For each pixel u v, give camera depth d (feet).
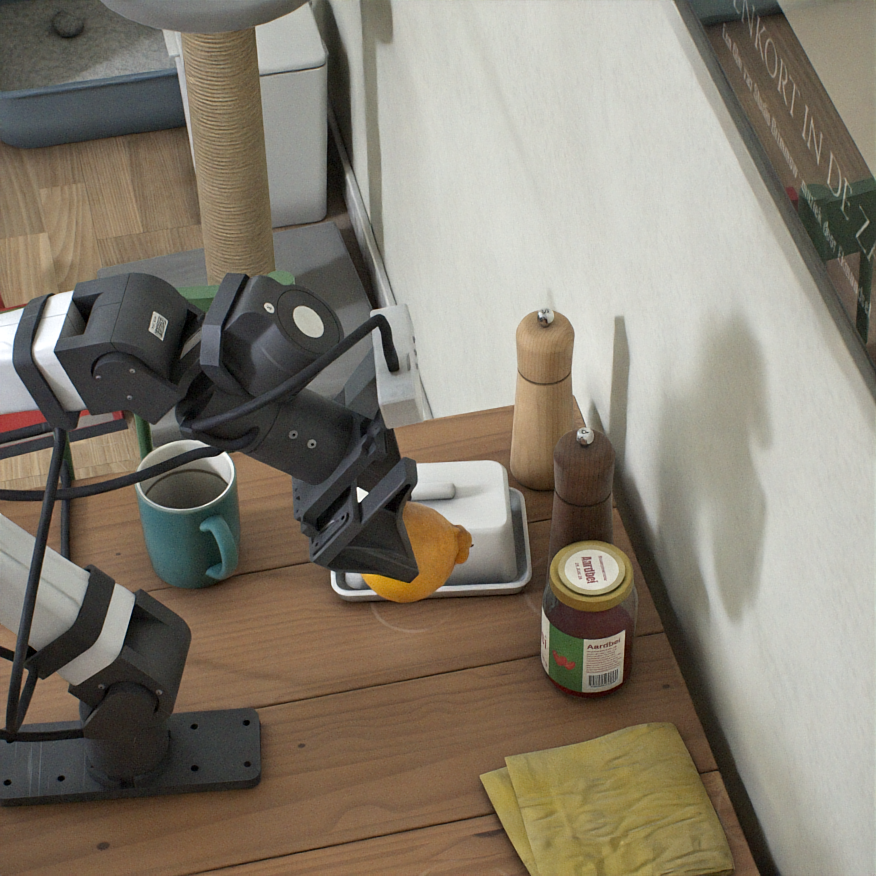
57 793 6.250
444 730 6.415
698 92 5.658
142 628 6.035
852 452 4.999
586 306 7.172
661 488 6.645
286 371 5.206
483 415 7.220
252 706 6.481
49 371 5.271
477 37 8.100
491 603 6.714
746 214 5.445
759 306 5.464
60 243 11.591
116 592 6.004
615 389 6.985
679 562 6.588
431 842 6.172
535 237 7.721
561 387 6.758
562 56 6.942
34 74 12.244
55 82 12.198
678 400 6.305
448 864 6.126
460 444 7.139
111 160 12.013
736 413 5.792
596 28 6.502
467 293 9.100
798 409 5.308
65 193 11.844
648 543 6.906
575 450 6.344
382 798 6.267
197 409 5.336
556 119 7.149
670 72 5.864
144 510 6.595
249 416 5.344
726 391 5.845
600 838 6.127
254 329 5.183
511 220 8.053
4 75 12.240
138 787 6.258
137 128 12.113
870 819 5.311
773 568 5.708
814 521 5.333
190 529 6.577
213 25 9.365
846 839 5.512
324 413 5.441
